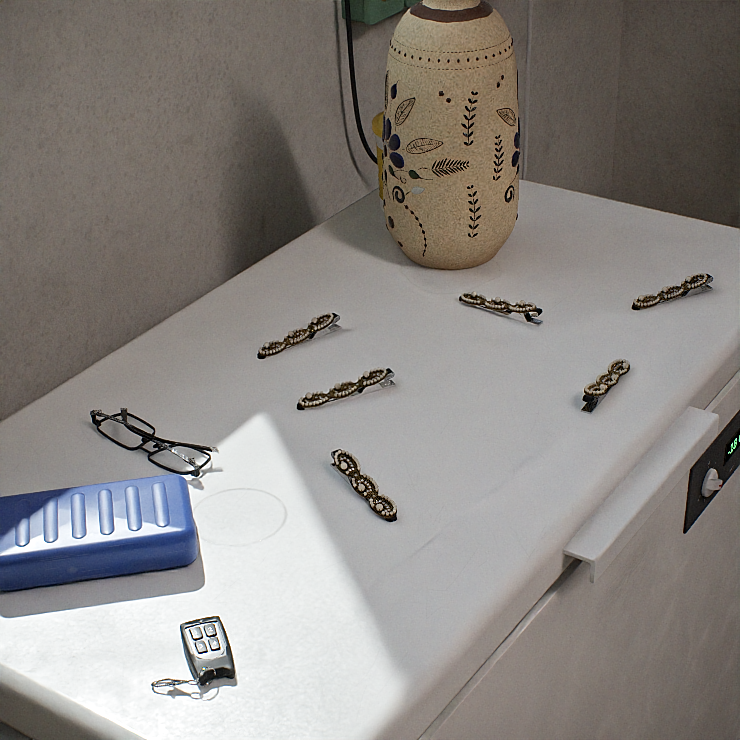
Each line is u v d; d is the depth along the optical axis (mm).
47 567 1105
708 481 1462
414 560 1137
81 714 1001
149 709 1001
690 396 1356
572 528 1184
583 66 2578
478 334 1449
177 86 1670
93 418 1315
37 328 1583
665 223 1665
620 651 1397
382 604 1091
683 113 2678
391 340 1443
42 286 1572
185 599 1102
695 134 2683
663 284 1533
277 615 1084
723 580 1657
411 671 1027
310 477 1239
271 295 1534
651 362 1393
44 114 1505
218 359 1419
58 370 1630
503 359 1405
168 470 1251
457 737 1104
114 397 1362
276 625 1074
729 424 1496
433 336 1448
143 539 1114
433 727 1069
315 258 1609
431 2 1458
